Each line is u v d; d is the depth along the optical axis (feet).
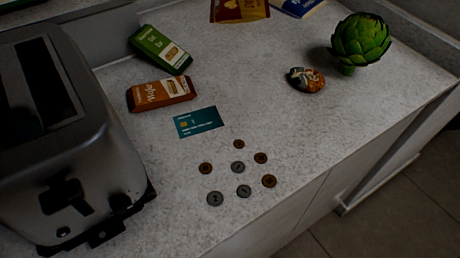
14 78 1.131
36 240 1.151
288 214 2.327
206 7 2.585
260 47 2.268
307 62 2.176
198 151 1.680
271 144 1.723
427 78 2.108
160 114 1.837
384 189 4.685
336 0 2.684
